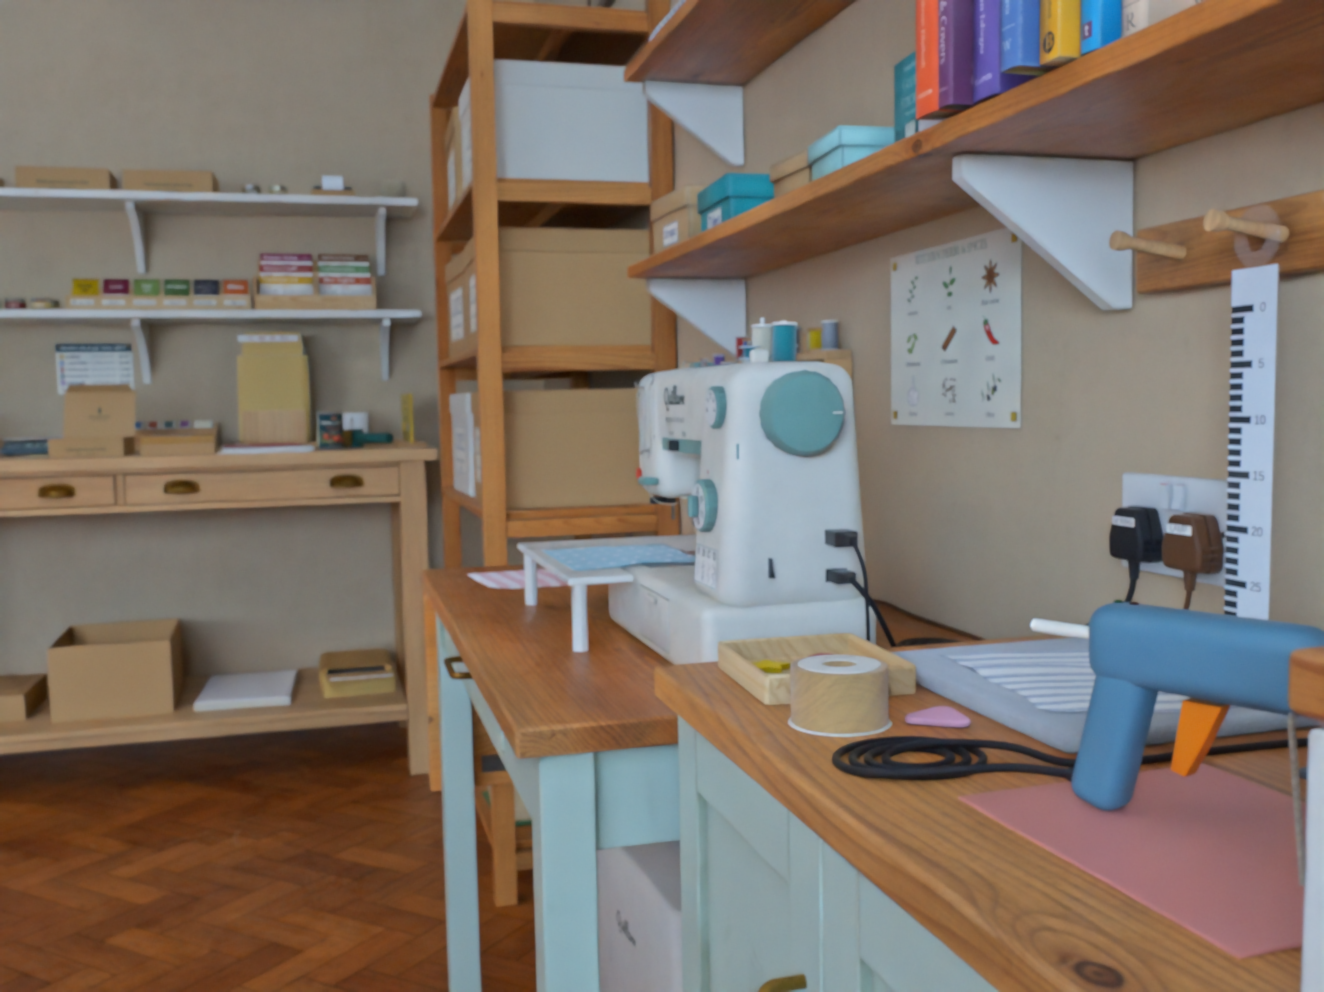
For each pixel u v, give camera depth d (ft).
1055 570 3.997
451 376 10.516
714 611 3.530
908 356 4.923
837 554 3.606
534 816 3.438
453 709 6.346
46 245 11.677
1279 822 1.956
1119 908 1.657
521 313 8.154
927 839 1.931
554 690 3.681
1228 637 1.803
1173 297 3.390
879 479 5.246
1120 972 1.473
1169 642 1.877
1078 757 2.043
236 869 8.796
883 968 2.067
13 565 11.802
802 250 5.531
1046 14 2.694
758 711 2.747
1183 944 1.544
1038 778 2.228
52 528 11.874
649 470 4.448
